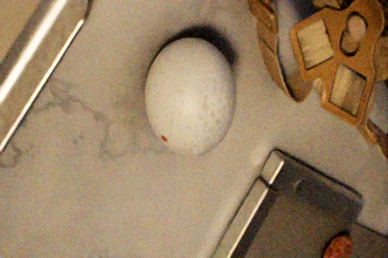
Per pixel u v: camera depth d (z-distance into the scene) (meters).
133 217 0.463
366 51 0.395
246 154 0.505
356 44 0.403
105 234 0.454
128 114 0.423
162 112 0.395
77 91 0.394
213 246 0.527
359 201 0.601
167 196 0.474
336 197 0.574
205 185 0.492
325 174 0.575
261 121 0.499
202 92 0.390
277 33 0.440
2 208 0.397
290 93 0.491
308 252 0.605
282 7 0.463
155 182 0.461
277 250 0.576
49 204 0.416
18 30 0.351
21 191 0.400
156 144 0.447
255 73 0.474
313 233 0.597
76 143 0.409
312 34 0.411
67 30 0.353
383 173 0.629
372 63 0.394
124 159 0.436
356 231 0.639
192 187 0.485
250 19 0.450
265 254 0.568
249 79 0.473
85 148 0.414
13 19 0.347
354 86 0.403
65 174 0.414
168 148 0.411
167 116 0.394
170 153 0.458
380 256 0.686
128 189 0.449
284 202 0.553
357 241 0.647
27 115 0.381
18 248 0.416
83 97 0.398
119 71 0.405
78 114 0.401
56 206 0.420
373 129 0.405
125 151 0.434
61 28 0.355
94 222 0.444
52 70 0.353
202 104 0.391
